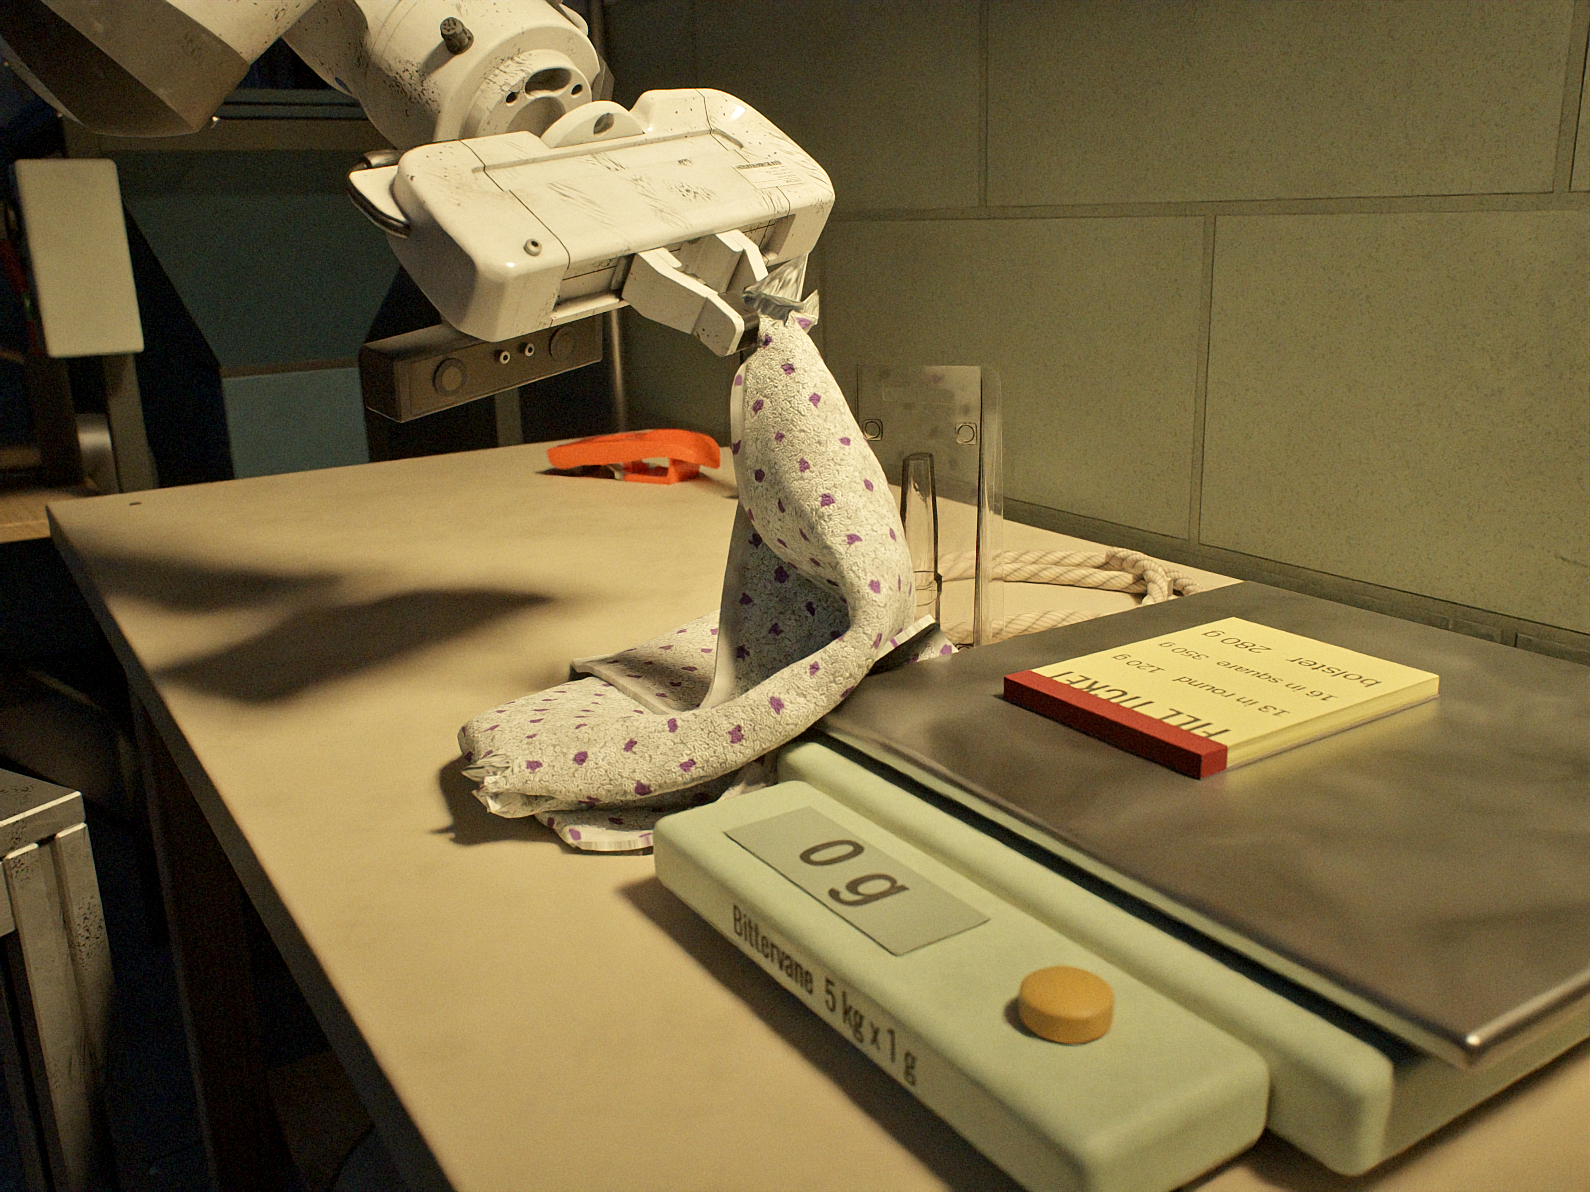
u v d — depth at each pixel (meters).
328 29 0.572
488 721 0.524
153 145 1.309
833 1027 0.363
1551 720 0.455
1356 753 0.433
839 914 0.376
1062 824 0.390
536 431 1.734
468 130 0.553
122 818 1.448
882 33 1.022
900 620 0.509
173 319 1.620
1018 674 0.489
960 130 0.968
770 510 0.514
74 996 0.661
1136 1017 0.325
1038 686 0.476
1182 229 0.817
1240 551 0.821
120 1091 0.680
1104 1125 0.288
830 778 0.460
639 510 1.035
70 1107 0.658
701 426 1.363
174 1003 1.865
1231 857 0.368
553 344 0.654
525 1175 0.323
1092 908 0.368
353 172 0.499
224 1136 1.233
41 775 1.407
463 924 0.438
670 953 0.417
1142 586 0.771
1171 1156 0.295
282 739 0.599
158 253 1.437
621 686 0.586
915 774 0.441
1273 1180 0.314
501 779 0.478
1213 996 0.328
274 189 1.449
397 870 0.475
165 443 3.111
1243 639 0.521
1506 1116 0.333
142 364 3.052
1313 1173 0.316
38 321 1.242
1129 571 0.811
